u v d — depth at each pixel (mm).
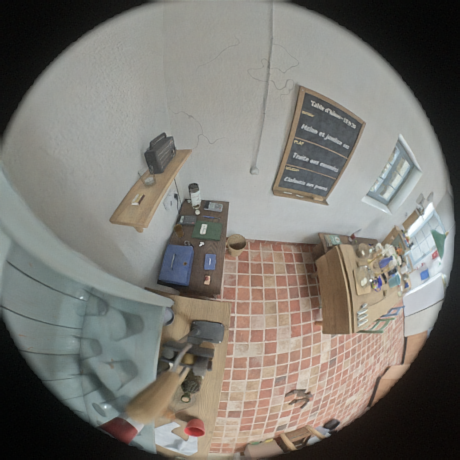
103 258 373
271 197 1174
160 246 887
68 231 216
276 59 274
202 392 292
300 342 1005
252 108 588
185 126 726
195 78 442
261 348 1028
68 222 214
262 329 1173
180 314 559
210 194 1235
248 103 564
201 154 907
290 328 1141
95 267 93
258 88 469
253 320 1245
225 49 266
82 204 263
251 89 483
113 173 381
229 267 1647
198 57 316
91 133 216
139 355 181
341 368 544
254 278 1557
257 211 1351
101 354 147
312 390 471
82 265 76
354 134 462
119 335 202
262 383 725
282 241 1778
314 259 1681
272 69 341
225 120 679
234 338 1124
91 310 222
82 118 154
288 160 821
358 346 663
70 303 167
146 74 286
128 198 461
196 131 756
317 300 1308
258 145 798
